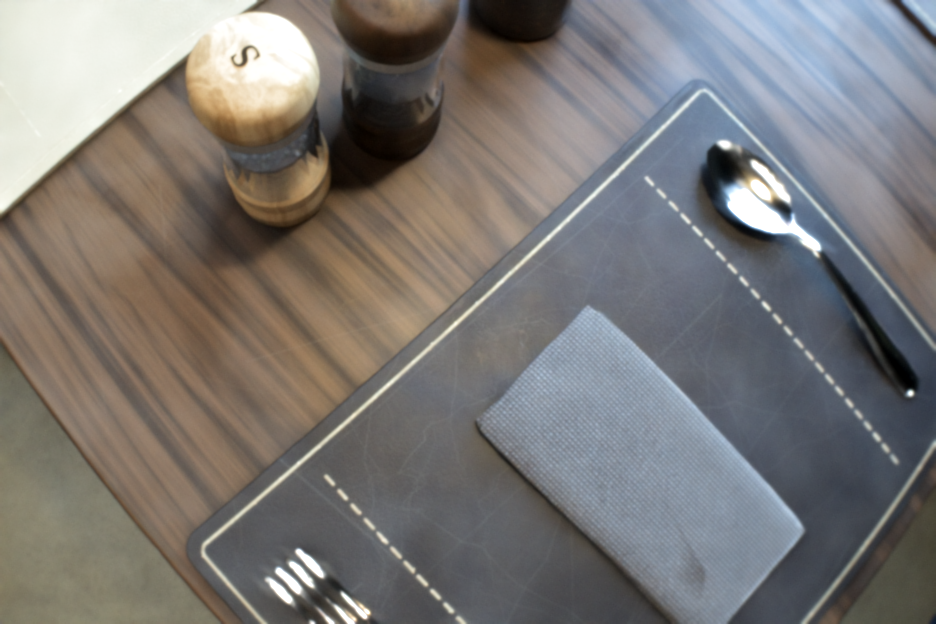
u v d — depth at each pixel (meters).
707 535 0.366
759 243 0.416
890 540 0.371
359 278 0.417
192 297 0.414
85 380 0.401
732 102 0.447
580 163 0.435
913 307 0.405
